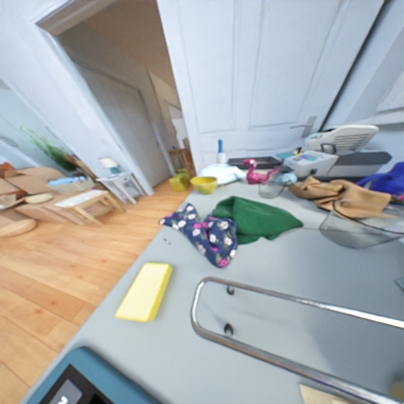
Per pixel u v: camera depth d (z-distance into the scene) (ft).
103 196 3.957
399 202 0.810
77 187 5.017
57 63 2.869
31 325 1.832
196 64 2.228
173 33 2.044
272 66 1.934
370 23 1.436
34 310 2.008
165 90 7.750
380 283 0.444
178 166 10.064
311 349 0.325
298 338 0.344
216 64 2.137
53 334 1.718
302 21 1.577
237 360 0.320
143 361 0.332
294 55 1.787
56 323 1.827
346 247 0.588
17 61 3.054
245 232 0.678
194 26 1.917
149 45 4.699
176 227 0.800
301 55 1.766
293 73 1.911
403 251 0.545
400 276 0.459
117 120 4.948
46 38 2.624
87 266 2.685
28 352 1.581
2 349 1.628
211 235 0.677
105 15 3.498
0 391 1.333
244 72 2.084
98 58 4.020
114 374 0.304
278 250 0.607
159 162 7.819
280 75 1.972
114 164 4.679
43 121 4.236
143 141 6.382
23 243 3.609
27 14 2.373
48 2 2.206
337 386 0.181
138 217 4.351
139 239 3.316
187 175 6.911
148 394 0.282
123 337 0.378
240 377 0.297
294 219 0.726
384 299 0.403
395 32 1.324
